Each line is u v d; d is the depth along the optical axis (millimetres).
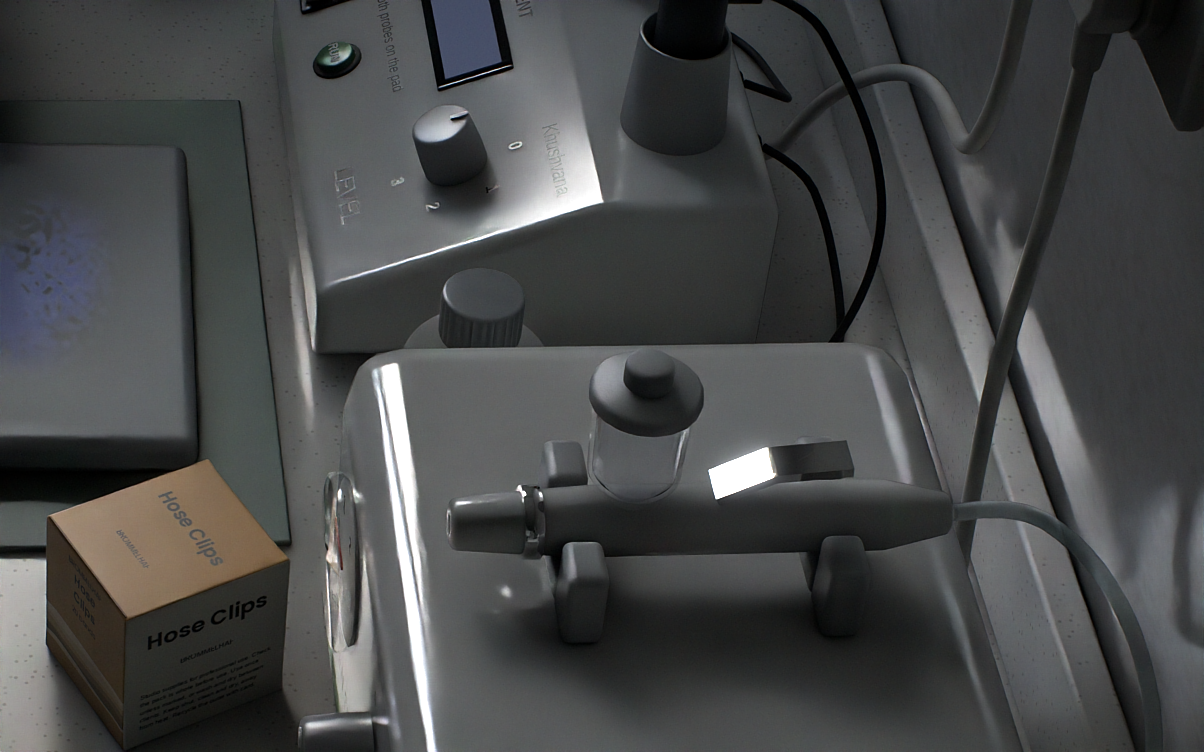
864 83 1306
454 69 1317
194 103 1381
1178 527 1075
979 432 1130
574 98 1289
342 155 1303
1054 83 1186
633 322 1280
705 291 1274
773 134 1408
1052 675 1147
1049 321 1197
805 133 1410
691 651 996
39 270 1273
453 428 1054
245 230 1327
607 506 992
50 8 1422
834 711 984
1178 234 1069
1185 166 1062
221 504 1136
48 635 1159
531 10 1330
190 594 1105
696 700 982
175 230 1298
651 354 963
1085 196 1156
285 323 1295
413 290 1256
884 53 1370
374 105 1318
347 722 1015
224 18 1429
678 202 1250
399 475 1040
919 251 1294
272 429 1248
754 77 1434
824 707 985
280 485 1228
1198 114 961
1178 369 1072
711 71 1249
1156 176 1088
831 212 1375
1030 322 1219
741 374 1085
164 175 1321
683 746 969
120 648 1105
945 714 987
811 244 1359
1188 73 953
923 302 1290
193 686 1133
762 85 1367
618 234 1250
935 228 1293
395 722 982
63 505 1210
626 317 1278
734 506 997
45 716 1142
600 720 973
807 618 1010
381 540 1026
